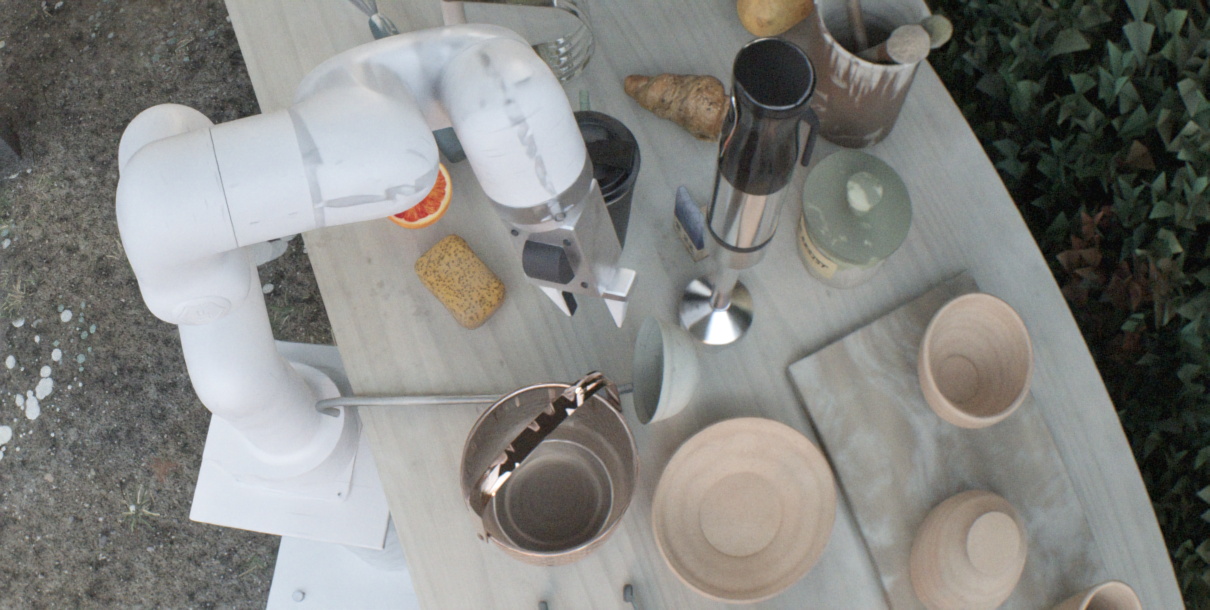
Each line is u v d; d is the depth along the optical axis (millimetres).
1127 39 771
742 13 968
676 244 932
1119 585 555
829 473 761
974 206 841
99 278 2024
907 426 770
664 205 952
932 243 843
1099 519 672
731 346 862
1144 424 855
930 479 743
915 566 703
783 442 797
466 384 939
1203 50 634
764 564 766
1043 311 773
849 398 801
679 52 1016
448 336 965
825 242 801
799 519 771
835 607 742
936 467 745
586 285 737
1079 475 697
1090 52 970
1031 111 1004
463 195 1023
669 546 790
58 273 2058
